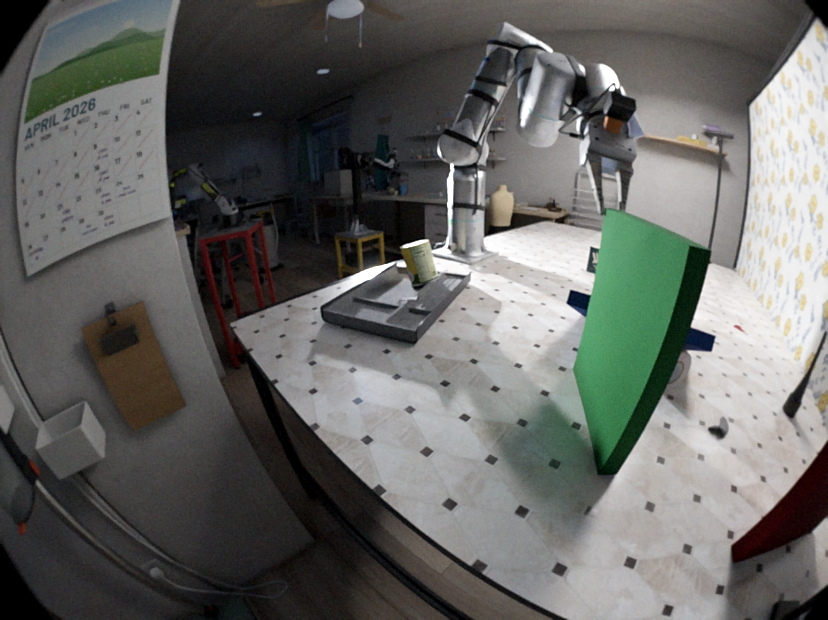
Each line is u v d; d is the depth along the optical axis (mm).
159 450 372
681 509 207
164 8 154
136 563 280
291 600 557
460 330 599
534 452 326
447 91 2667
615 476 275
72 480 193
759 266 752
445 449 339
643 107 1567
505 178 2650
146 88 214
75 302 227
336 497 948
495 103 748
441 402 415
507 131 2445
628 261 283
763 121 550
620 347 290
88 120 159
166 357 373
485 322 627
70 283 215
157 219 309
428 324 583
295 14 1379
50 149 120
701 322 596
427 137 3063
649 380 219
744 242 972
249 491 550
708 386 380
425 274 756
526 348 535
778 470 174
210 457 463
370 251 3875
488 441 348
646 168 1760
